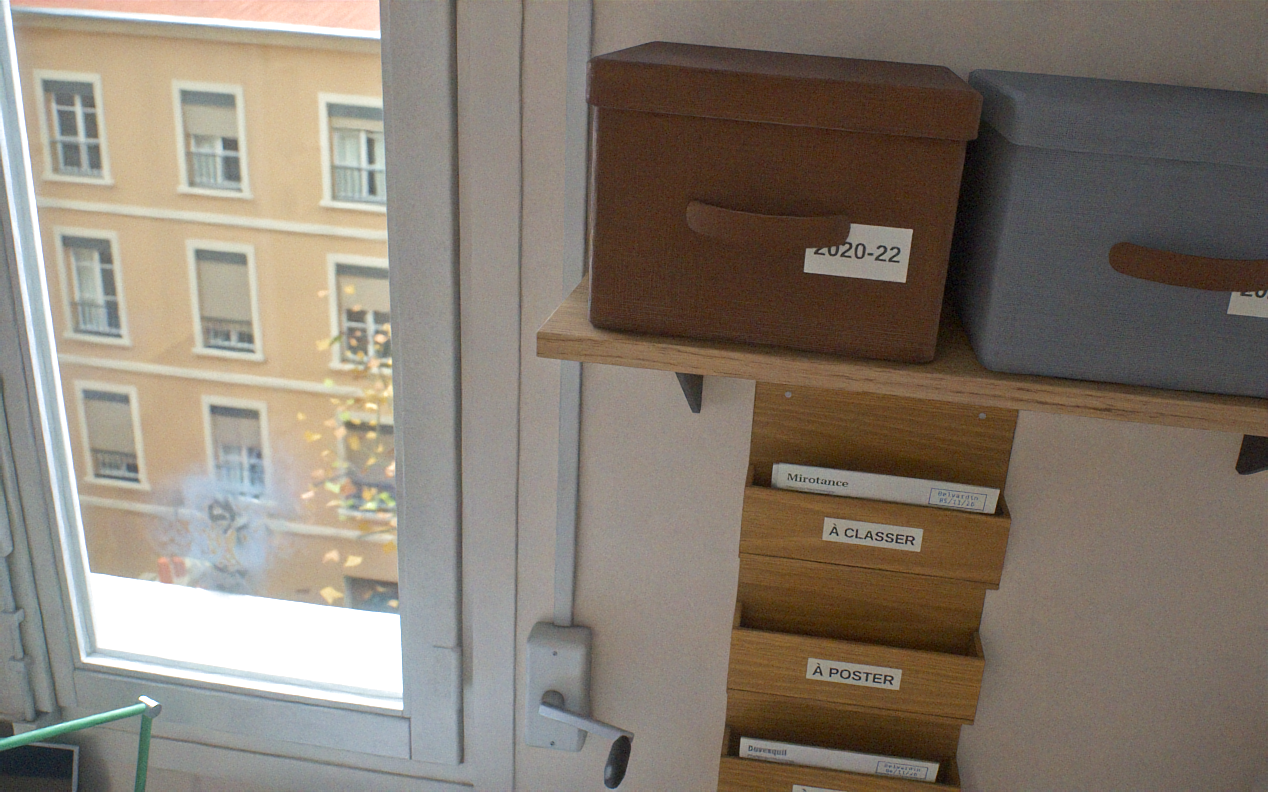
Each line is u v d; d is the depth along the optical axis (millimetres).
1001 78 816
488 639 1170
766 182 719
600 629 1157
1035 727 1143
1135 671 1109
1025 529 1067
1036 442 1035
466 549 1140
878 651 1062
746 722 1169
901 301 736
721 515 1097
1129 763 1147
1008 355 741
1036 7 905
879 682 1074
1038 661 1116
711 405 1057
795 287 741
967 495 998
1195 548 1056
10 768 1251
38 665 1224
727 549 1109
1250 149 676
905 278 729
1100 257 713
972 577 1024
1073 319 728
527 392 1072
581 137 968
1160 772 1147
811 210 722
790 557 1037
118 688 1239
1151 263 687
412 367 1062
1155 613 1084
